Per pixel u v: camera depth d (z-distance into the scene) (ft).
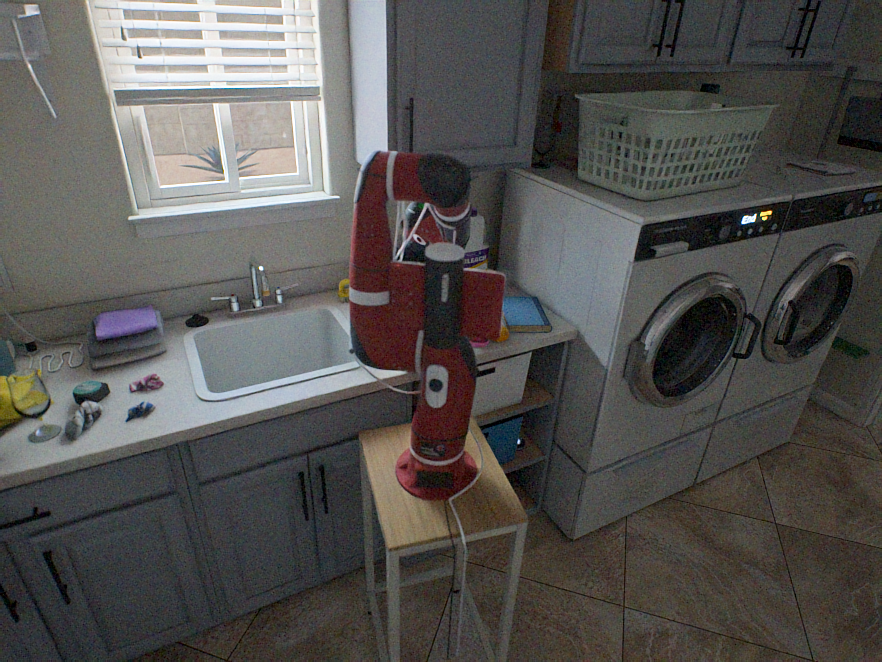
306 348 6.547
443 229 4.684
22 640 4.742
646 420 6.785
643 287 5.609
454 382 4.151
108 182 5.323
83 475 4.334
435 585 6.725
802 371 8.239
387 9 4.850
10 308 5.412
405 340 4.279
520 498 7.800
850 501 8.176
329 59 5.749
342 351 6.211
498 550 7.200
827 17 7.020
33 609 4.672
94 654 5.166
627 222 5.336
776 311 6.903
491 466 4.791
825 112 9.253
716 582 6.900
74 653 5.141
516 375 6.376
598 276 5.845
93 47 4.823
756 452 8.765
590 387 6.328
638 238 5.267
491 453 4.934
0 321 5.365
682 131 5.315
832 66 7.591
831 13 7.021
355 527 6.057
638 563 7.103
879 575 7.074
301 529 5.687
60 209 5.240
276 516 5.455
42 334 5.588
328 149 6.166
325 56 5.719
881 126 8.391
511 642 6.142
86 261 5.538
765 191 6.177
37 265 5.357
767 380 7.823
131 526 4.769
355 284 4.225
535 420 7.298
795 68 7.264
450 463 4.432
